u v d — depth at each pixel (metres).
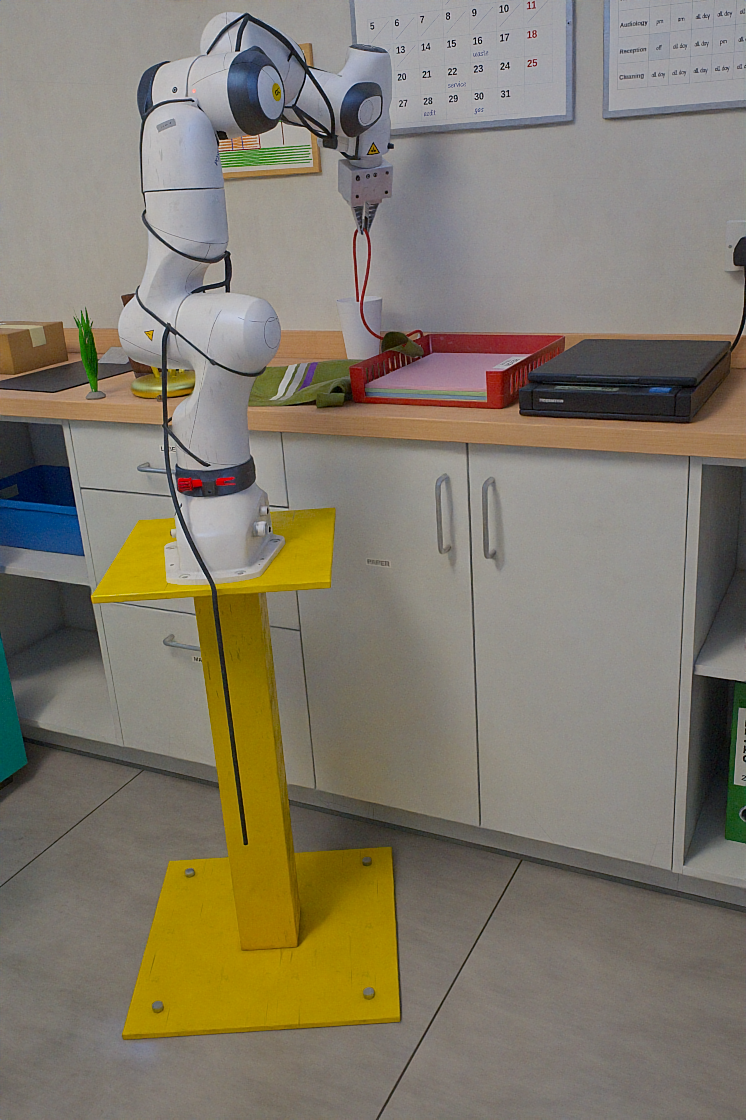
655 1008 1.674
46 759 2.522
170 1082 1.597
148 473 2.048
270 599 2.022
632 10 1.810
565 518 1.692
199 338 1.447
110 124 2.367
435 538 1.812
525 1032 1.645
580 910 1.902
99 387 2.157
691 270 1.927
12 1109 1.568
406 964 1.801
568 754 1.844
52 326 2.453
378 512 1.845
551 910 1.907
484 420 1.675
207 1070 1.614
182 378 2.020
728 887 1.869
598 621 1.729
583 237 1.992
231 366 1.455
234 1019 1.691
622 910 1.895
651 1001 1.689
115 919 1.958
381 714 1.999
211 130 1.415
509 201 2.031
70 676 2.672
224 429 1.512
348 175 1.926
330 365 2.007
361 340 2.141
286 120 1.831
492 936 1.853
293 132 2.163
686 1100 1.509
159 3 2.212
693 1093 1.520
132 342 1.506
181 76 1.435
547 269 2.043
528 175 1.998
